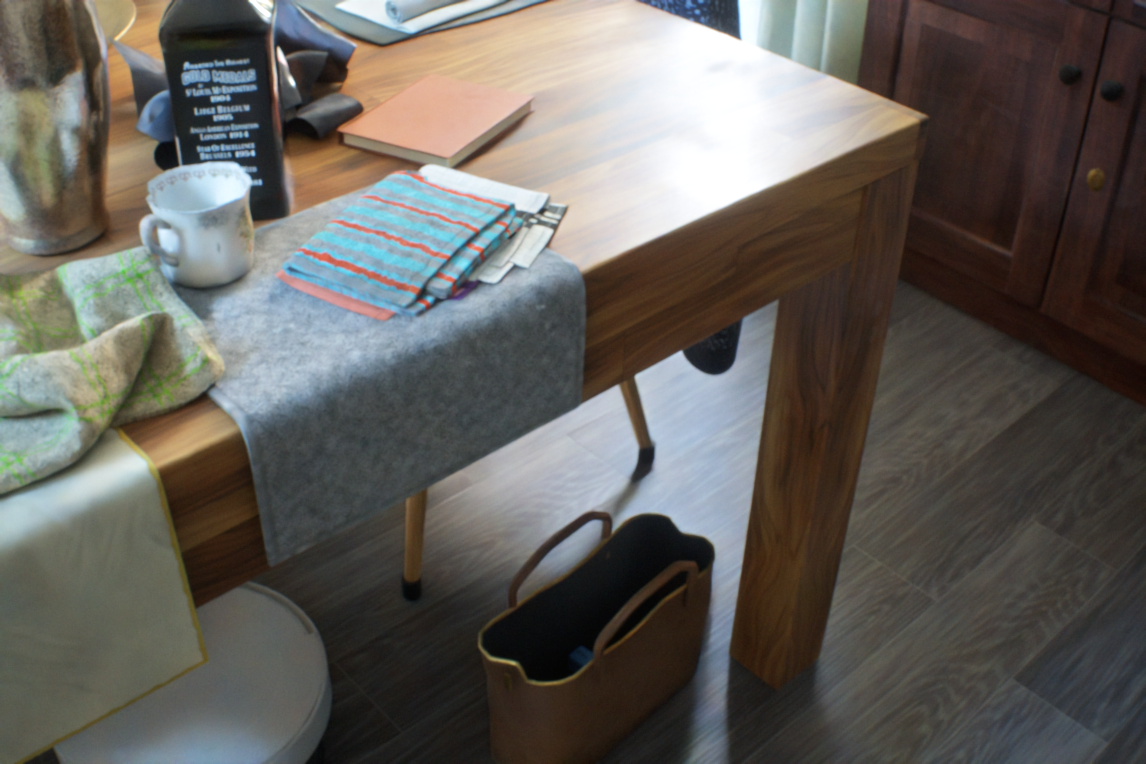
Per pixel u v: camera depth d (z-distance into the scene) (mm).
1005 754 1478
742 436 1979
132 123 1123
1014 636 1637
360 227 908
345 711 1527
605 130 1114
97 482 716
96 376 731
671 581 1555
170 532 755
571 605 1498
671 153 1078
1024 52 1939
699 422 2007
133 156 1068
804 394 1316
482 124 1087
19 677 723
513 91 1181
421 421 857
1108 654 1608
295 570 1724
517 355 895
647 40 1295
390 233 901
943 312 2281
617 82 1203
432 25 1305
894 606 1684
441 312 859
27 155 859
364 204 932
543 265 911
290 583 1703
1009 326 2213
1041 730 1507
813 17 2471
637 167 1056
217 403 781
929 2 2043
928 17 2052
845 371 1279
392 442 847
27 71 822
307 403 787
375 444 837
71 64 842
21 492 710
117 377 748
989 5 1949
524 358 902
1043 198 2018
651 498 1859
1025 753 1479
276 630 1528
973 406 2051
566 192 1017
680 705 1545
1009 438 1983
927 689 1565
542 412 946
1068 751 1479
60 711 758
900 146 1146
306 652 1501
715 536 1794
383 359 820
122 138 1098
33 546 689
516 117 1122
